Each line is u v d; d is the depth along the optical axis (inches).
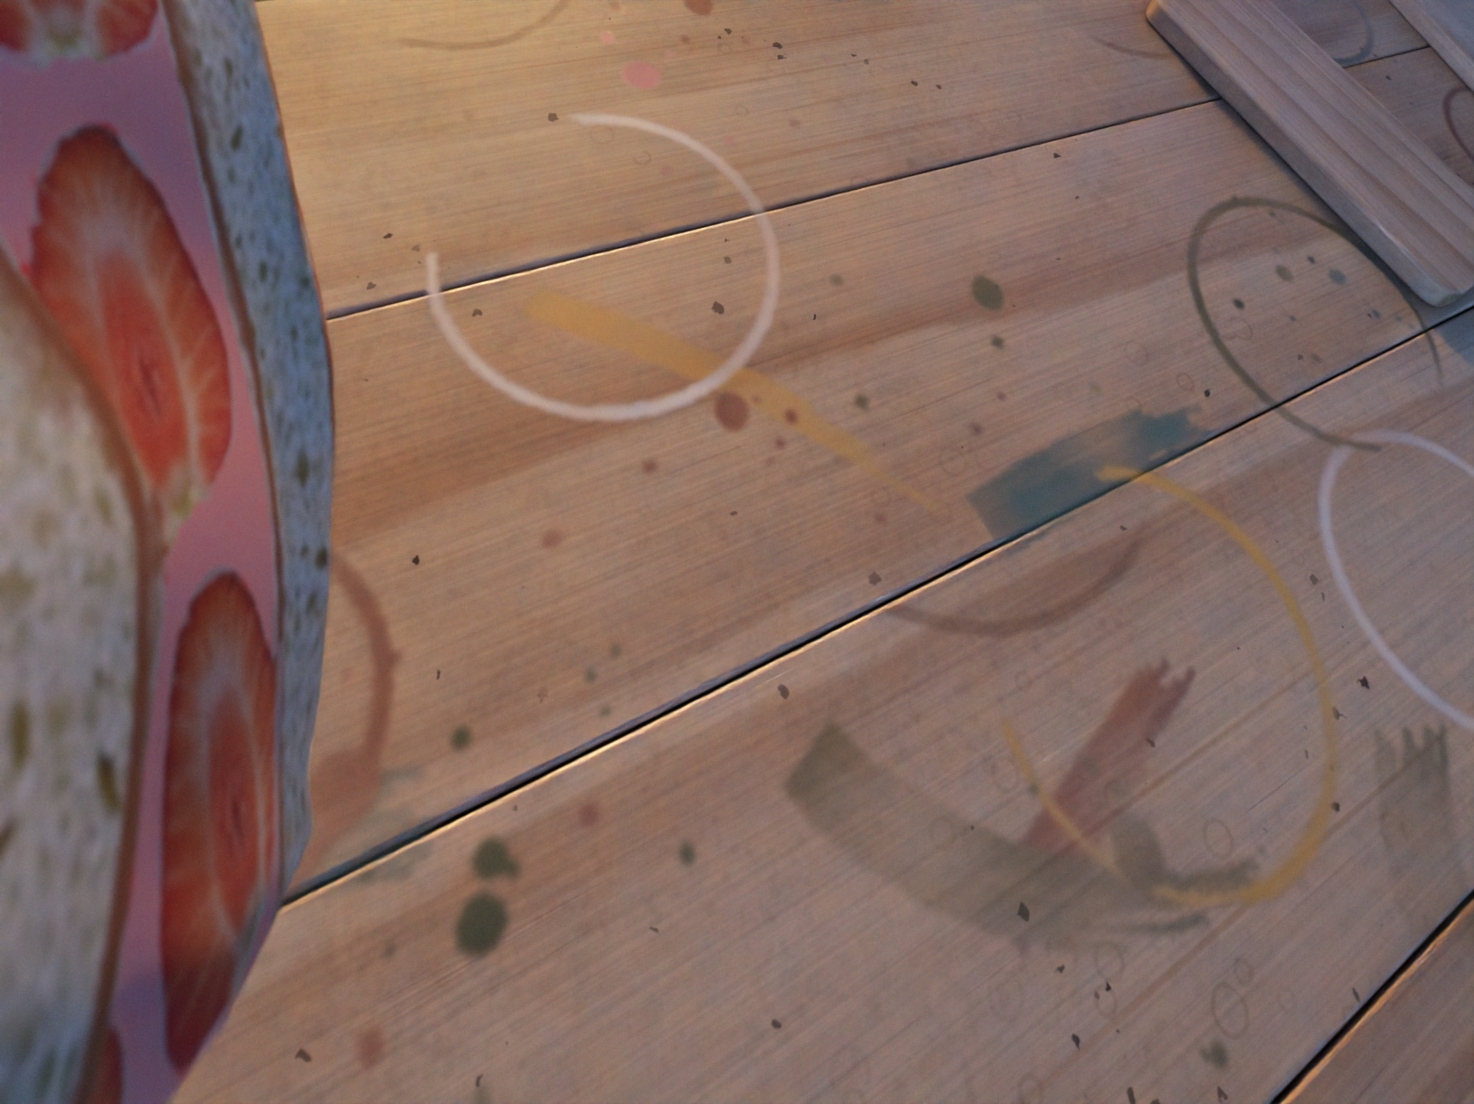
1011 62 11.83
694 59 10.36
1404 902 6.98
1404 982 6.65
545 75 9.65
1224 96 12.51
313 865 5.49
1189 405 9.28
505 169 8.81
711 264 8.79
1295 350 10.12
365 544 6.59
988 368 8.91
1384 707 7.88
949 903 6.21
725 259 8.86
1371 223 11.36
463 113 9.08
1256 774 7.26
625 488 7.31
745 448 7.77
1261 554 8.46
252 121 2.38
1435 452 9.75
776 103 10.29
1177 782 7.07
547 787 6.02
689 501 7.38
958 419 8.48
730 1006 5.60
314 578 2.37
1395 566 8.77
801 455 7.87
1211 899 6.64
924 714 6.89
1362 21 14.85
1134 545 8.18
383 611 6.37
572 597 6.73
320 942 5.30
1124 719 7.24
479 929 5.50
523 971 5.45
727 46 10.63
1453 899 7.09
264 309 2.30
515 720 6.19
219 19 2.29
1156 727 7.27
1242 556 8.40
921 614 7.33
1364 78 13.84
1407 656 8.23
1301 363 10.03
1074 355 9.28
